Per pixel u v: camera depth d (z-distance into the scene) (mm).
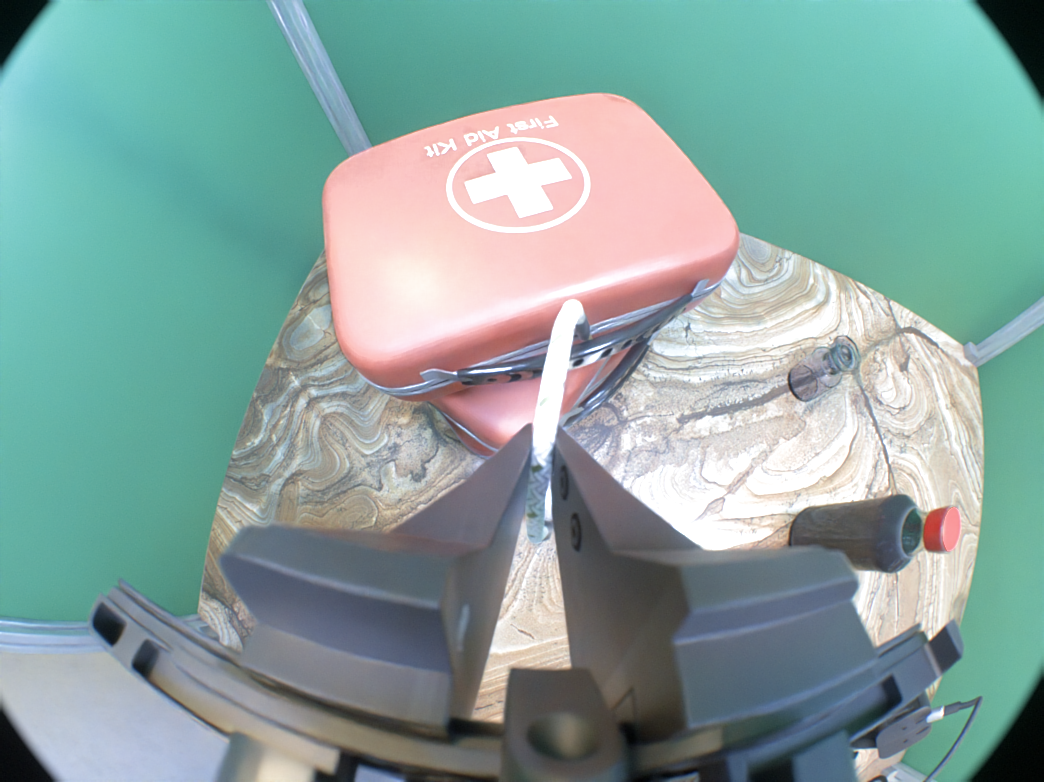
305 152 421
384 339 183
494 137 221
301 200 454
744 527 346
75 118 93
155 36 120
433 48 324
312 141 423
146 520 297
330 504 410
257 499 422
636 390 410
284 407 458
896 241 305
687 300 196
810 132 262
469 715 56
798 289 423
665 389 406
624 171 207
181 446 354
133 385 271
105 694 227
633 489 378
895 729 71
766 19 170
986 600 155
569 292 186
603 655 52
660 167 208
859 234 341
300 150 410
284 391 466
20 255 94
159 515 319
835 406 368
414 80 377
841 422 361
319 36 302
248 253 397
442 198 207
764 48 202
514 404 253
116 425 252
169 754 228
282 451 439
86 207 155
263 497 422
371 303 189
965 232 199
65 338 172
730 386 397
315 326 492
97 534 217
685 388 404
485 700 319
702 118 321
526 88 363
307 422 447
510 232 196
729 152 348
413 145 224
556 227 196
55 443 168
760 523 344
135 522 279
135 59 117
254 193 369
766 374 395
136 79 135
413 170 216
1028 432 160
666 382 409
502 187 206
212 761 293
